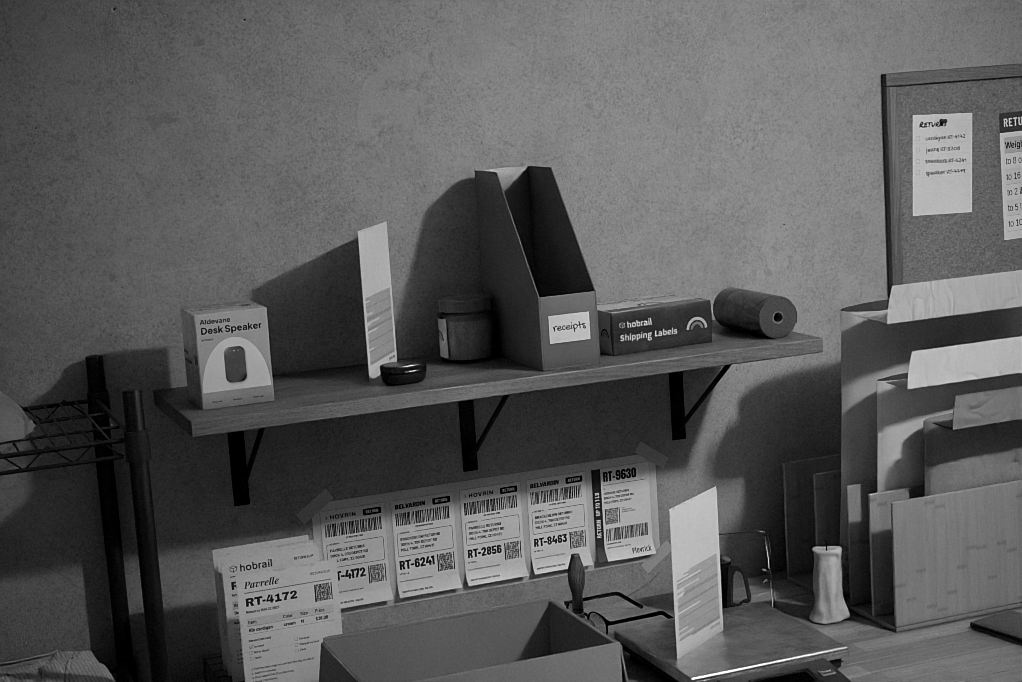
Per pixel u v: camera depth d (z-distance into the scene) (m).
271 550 2.504
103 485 2.533
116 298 2.546
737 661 2.444
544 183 2.664
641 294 2.849
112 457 2.214
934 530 2.643
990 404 2.589
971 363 2.626
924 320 2.730
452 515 2.773
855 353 2.724
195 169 2.565
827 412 3.003
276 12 2.580
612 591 2.894
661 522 2.912
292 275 2.636
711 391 2.917
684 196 2.856
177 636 2.638
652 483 2.896
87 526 2.570
